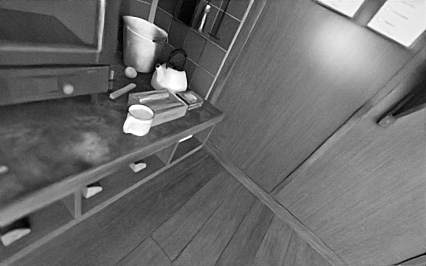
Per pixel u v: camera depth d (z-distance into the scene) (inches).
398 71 25.45
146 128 26.76
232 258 31.87
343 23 27.26
